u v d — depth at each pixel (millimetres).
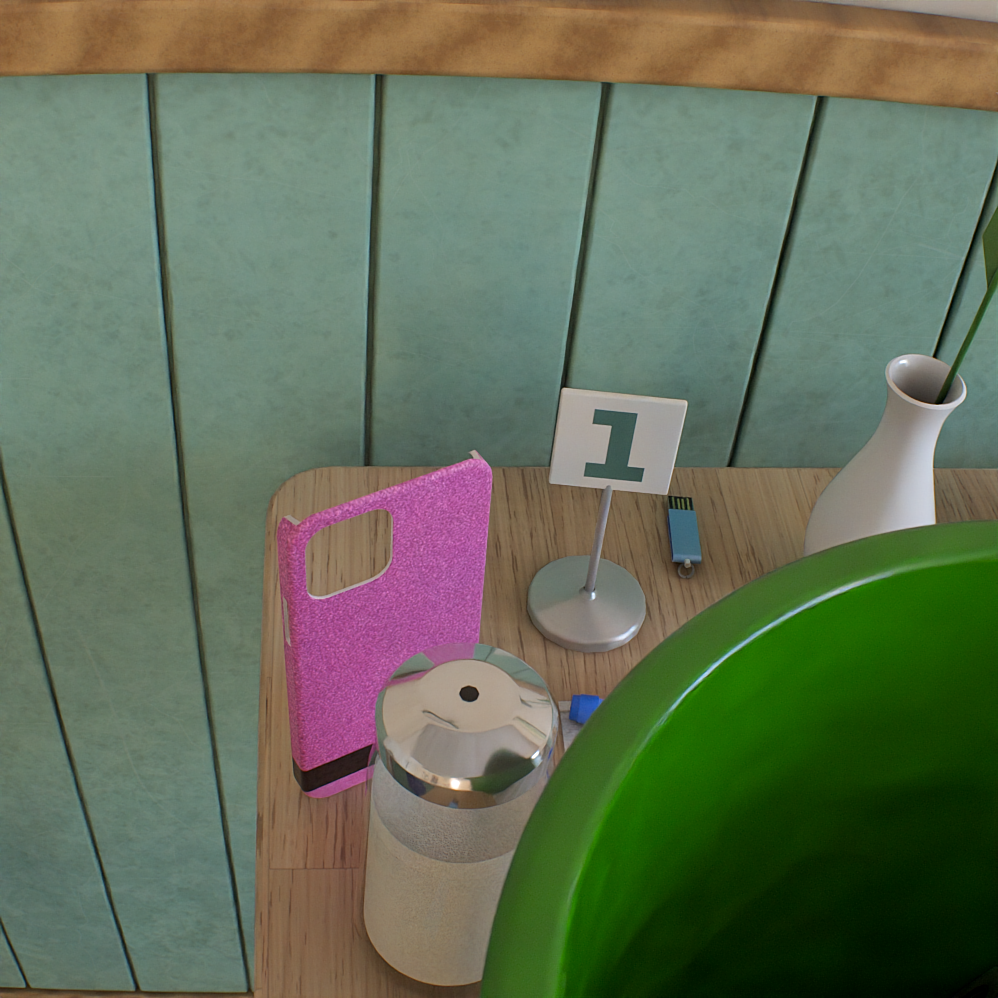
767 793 347
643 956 347
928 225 647
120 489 715
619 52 555
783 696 321
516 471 675
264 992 473
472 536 481
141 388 670
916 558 317
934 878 402
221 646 809
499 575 627
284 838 520
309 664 476
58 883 981
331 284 640
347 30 536
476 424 708
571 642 597
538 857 252
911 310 683
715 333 682
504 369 685
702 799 322
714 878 357
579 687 586
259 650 814
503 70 556
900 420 547
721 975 404
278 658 581
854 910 409
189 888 997
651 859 313
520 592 621
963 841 391
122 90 558
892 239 652
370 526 640
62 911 1010
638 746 273
